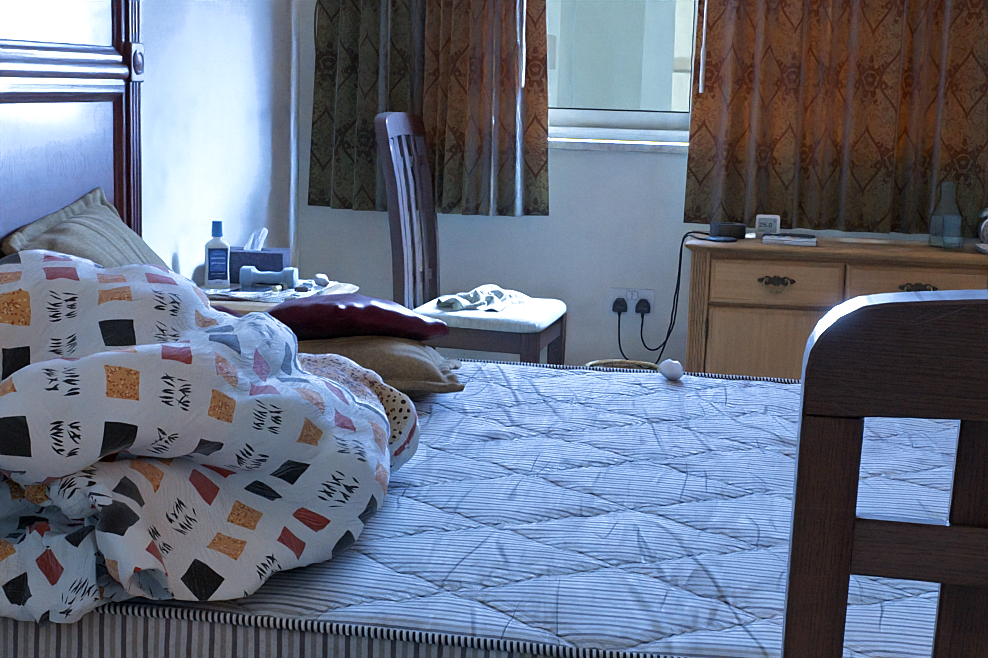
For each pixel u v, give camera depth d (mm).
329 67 4941
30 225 3035
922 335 779
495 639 1775
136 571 1717
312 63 5026
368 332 3170
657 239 4919
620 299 4925
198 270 4197
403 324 3148
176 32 3936
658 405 3089
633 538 2179
